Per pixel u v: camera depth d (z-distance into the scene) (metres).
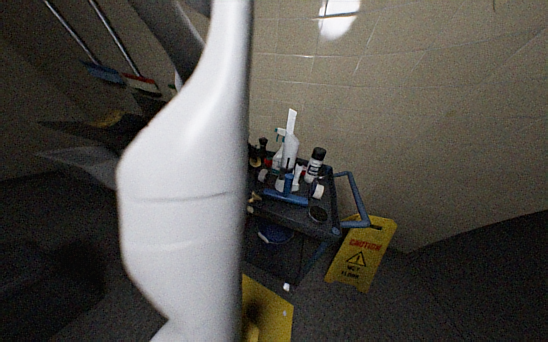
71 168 1.334
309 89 0.725
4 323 0.624
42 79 1.480
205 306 0.095
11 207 1.263
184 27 0.175
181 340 0.147
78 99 1.533
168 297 0.086
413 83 0.601
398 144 0.734
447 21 0.521
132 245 0.080
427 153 0.720
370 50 0.586
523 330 0.962
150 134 0.076
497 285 1.116
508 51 0.530
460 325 0.904
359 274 0.858
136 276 0.084
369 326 0.809
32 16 1.132
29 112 1.467
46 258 0.632
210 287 0.095
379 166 0.828
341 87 0.675
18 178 1.509
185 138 0.075
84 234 1.085
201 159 0.078
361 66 0.616
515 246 1.409
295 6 0.595
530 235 1.540
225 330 0.113
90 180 1.420
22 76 1.426
